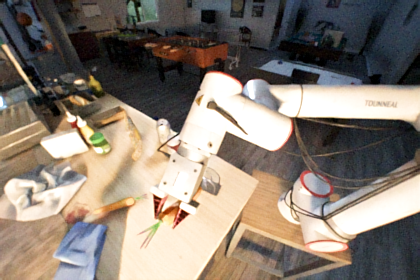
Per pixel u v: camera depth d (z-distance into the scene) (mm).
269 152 2025
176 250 468
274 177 833
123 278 411
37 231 484
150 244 478
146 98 3081
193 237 496
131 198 563
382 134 2330
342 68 4787
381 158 1955
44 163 706
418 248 1177
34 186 575
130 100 3020
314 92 331
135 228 511
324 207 463
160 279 414
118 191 611
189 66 4563
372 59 4840
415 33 2420
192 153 269
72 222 516
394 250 1181
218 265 1146
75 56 3486
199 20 7314
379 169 1820
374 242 1236
